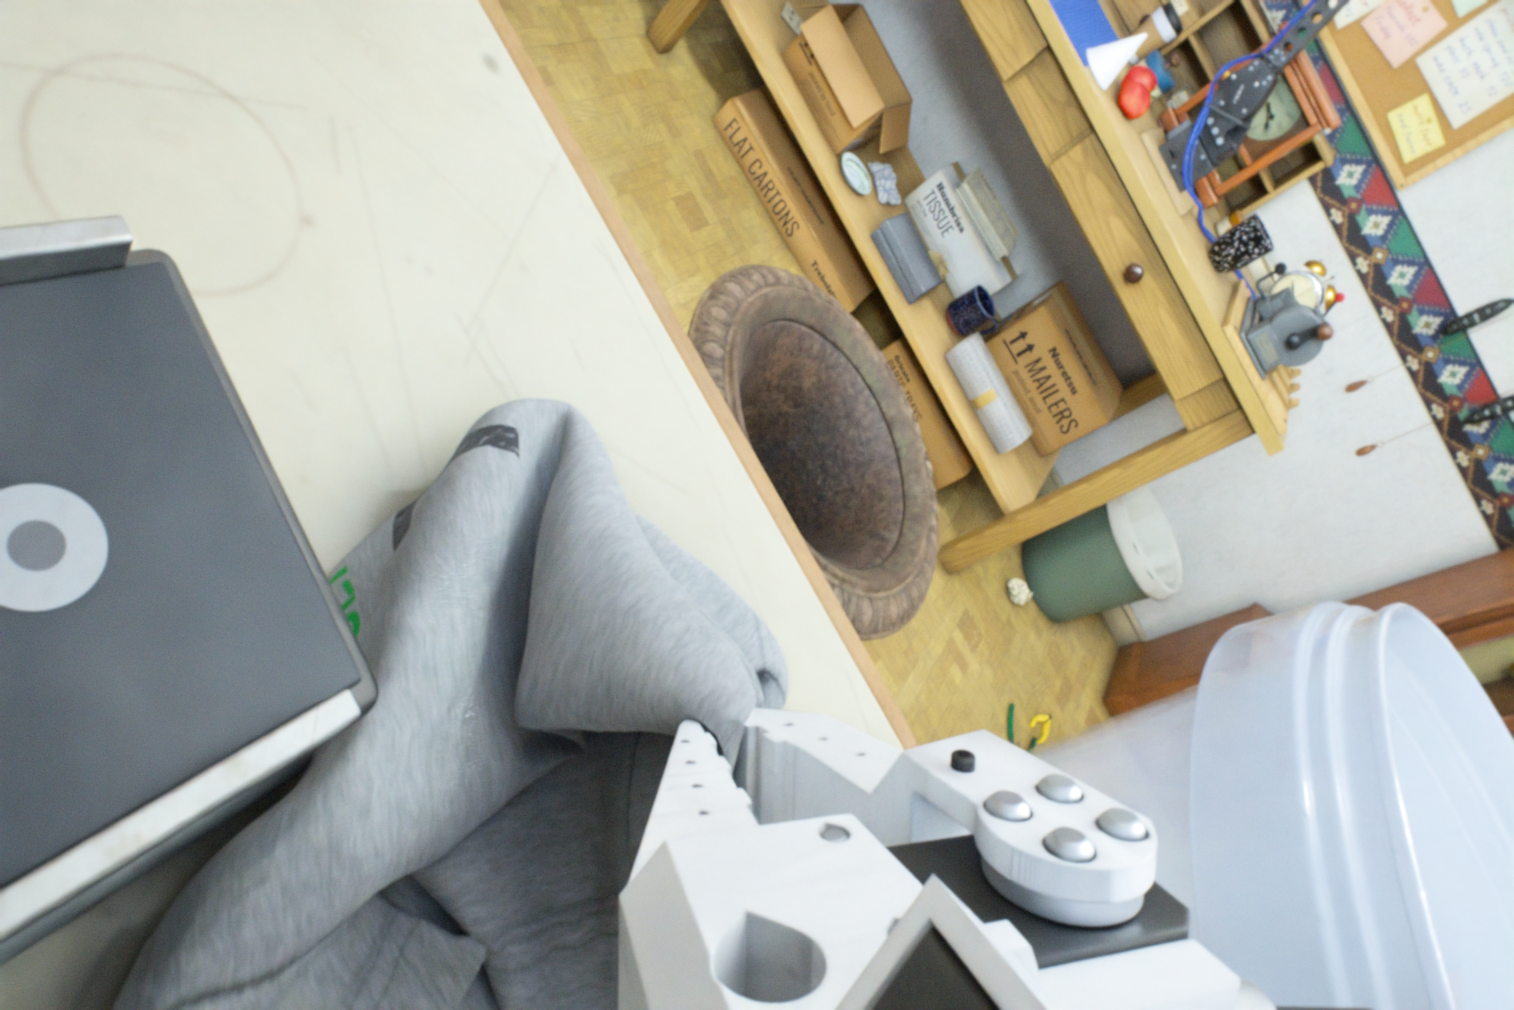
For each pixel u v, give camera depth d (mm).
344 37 295
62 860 119
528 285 312
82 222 149
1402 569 2160
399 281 276
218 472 156
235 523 155
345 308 260
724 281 976
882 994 76
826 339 1088
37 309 146
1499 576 1962
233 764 136
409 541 216
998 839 109
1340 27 1854
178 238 234
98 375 149
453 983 198
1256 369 1598
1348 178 1948
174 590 145
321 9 292
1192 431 1712
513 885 212
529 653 207
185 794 131
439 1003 197
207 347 165
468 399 279
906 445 1106
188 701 141
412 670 189
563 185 343
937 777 124
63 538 137
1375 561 2185
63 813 126
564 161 348
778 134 2141
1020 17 1606
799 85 2039
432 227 292
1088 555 2234
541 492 251
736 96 2217
